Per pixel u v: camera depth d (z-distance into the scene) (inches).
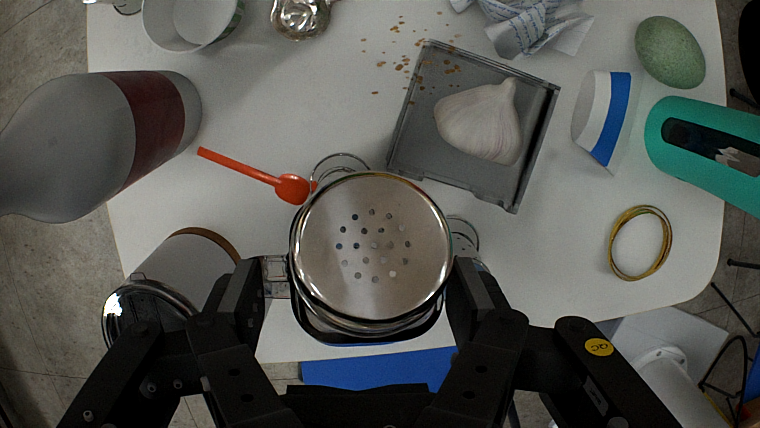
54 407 52.85
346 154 15.01
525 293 17.02
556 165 15.61
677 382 19.81
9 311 47.52
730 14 40.76
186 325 4.71
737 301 53.16
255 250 15.94
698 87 14.89
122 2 11.69
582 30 13.32
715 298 52.50
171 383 4.60
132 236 15.51
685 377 20.17
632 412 3.61
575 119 14.84
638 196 16.12
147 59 13.62
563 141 15.36
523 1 12.97
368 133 14.97
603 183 15.89
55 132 6.81
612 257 16.81
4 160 5.53
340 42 14.01
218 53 13.82
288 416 3.24
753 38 40.65
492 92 12.96
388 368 31.23
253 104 14.44
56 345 49.38
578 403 4.85
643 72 14.68
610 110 13.98
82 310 47.94
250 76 14.15
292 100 14.49
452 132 12.93
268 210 15.54
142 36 13.34
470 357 4.14
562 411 4.75
